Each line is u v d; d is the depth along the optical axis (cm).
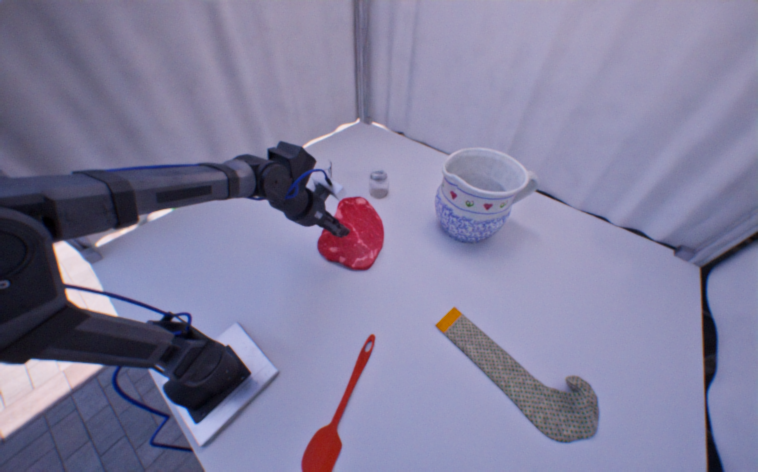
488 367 51.7
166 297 60.1
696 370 53.2
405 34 92.7
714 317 61.0
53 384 124.9
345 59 103.2
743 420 42.9
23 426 114.0
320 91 101.0
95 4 51.6
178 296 60.4
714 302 62.4
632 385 50.9
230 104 80.1
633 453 43.9
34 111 52.1
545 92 76.2
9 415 116.4
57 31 50.1
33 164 55.8
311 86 97.4
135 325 29.9
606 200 80.5
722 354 54.5
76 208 21.4
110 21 54.0
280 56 83.0
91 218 22.5
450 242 74.4
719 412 46.7
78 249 64.3
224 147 83.1
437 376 50.8
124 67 58.6
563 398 47.4
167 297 60.1
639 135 67.2
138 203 25.4
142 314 57.2
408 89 104.4
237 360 49.7
